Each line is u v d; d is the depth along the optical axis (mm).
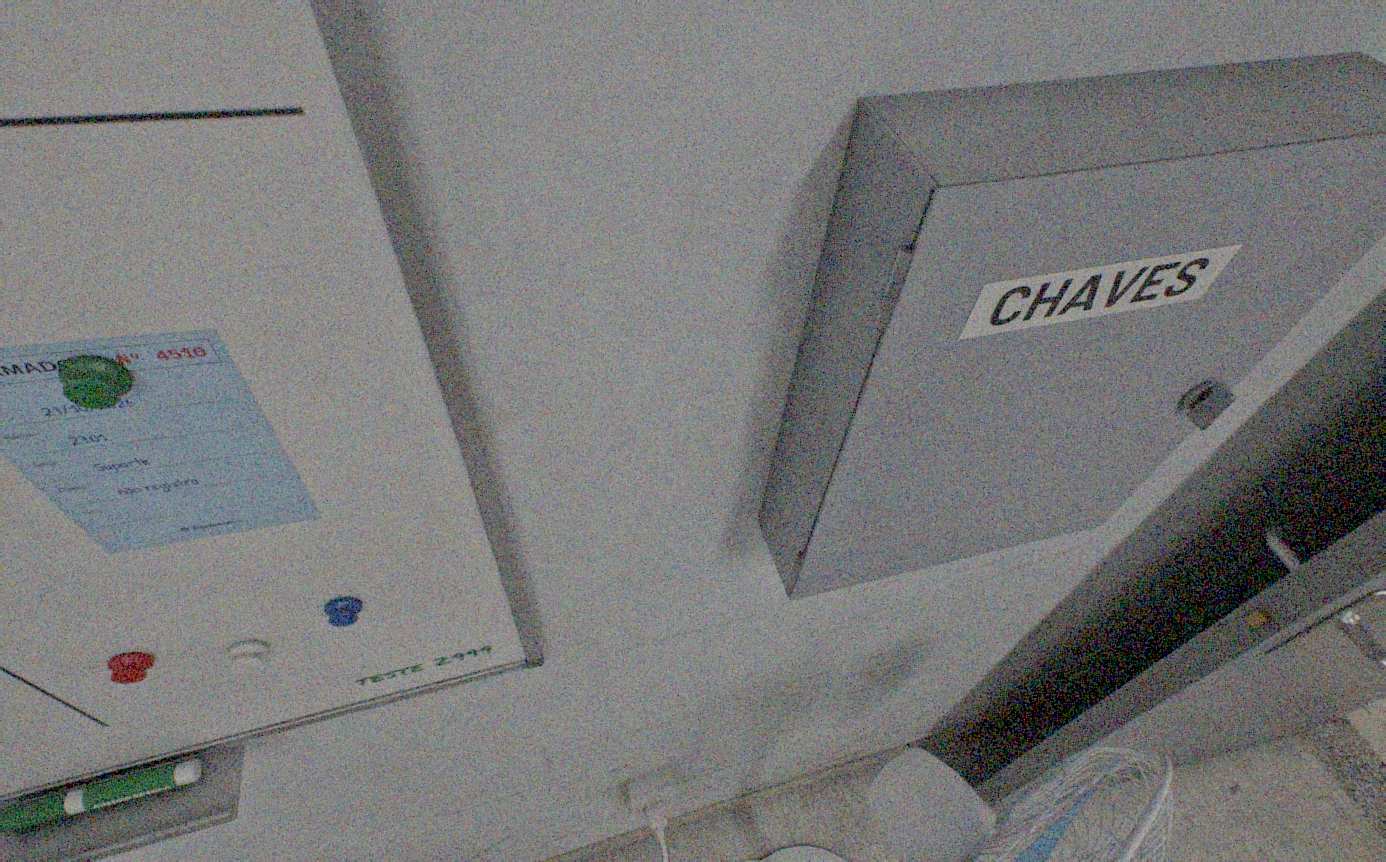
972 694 1384
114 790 567
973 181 292
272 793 747
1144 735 1109
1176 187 325
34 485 350
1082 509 593
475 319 363
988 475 494
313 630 517
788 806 1538
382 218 297
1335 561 688
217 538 415
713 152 330
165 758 590
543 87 286
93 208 264
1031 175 299
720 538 616
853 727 1310
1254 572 1262
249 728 602
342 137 269
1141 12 342
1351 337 669
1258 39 375
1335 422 821
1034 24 330
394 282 321
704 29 288
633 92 298
